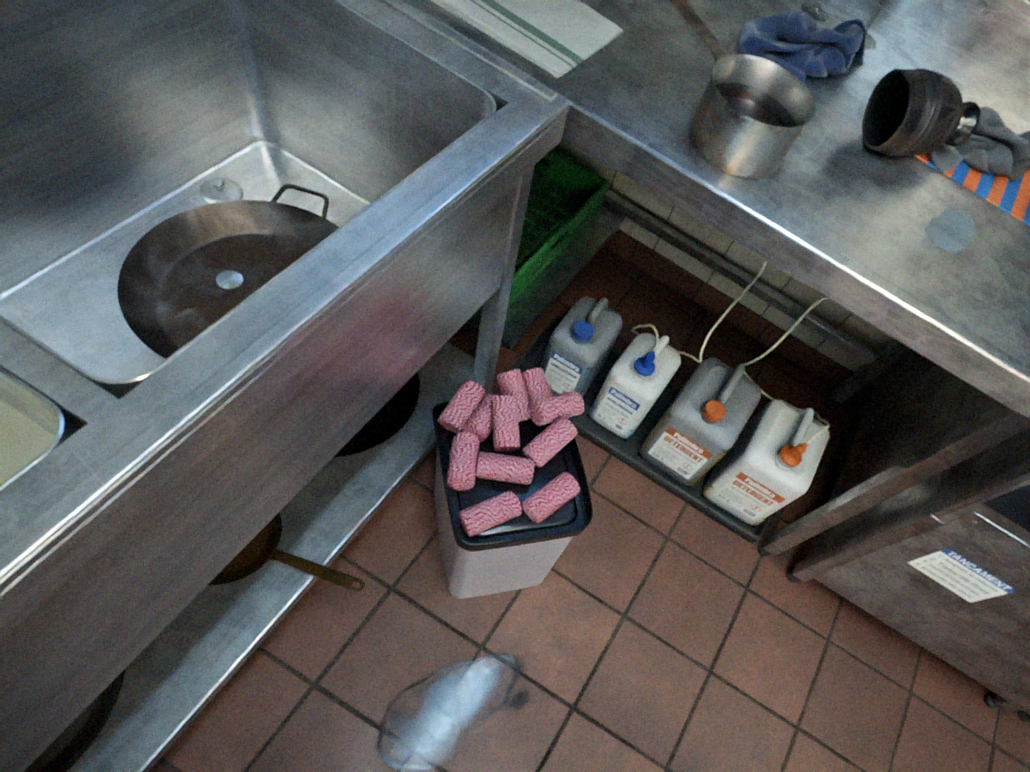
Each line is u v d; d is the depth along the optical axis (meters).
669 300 1.947
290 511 1.186
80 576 0.557
